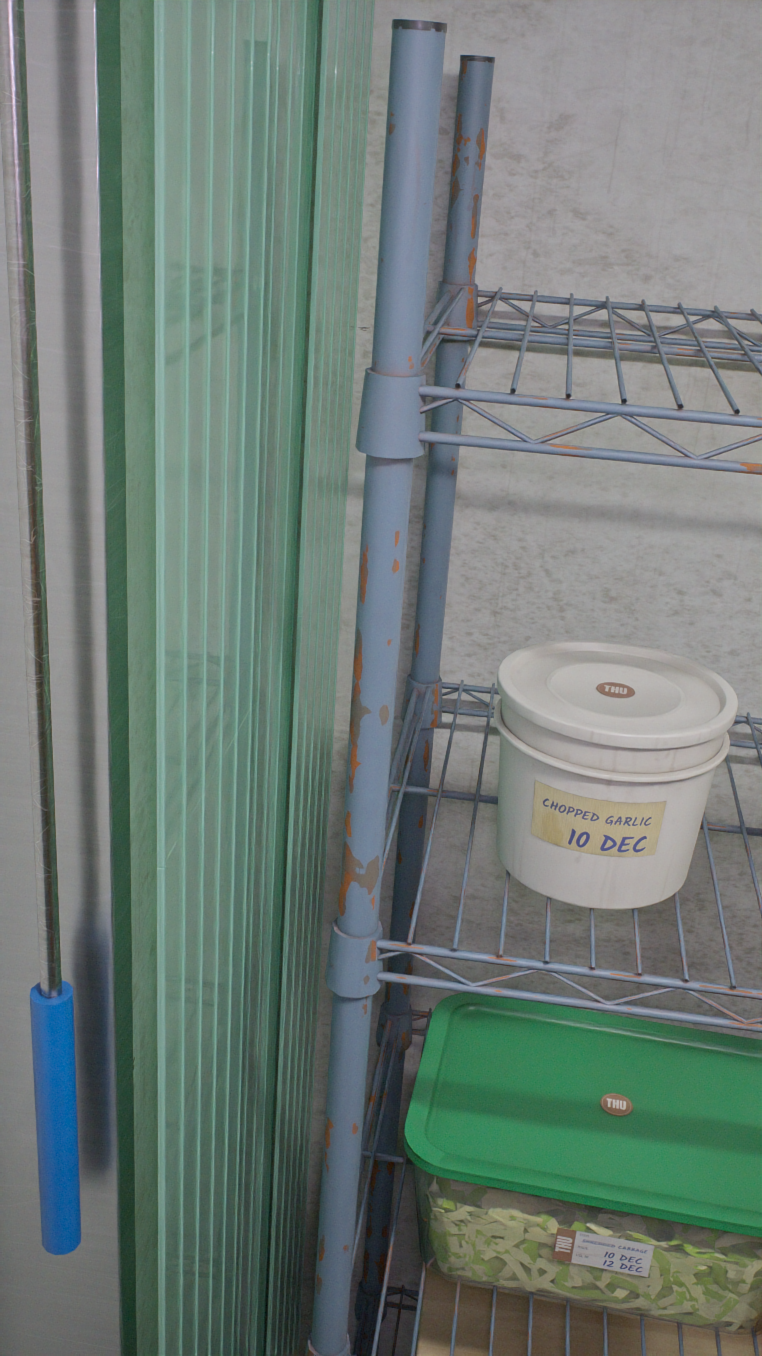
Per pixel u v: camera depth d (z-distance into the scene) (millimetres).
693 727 804
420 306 662
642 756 799
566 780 818
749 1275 956
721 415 662
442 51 619
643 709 837
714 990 793
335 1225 901
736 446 668
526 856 862
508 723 849
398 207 639
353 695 750
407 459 693
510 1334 1204
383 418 676
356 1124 870
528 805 846
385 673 738
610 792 812
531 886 867
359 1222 1068
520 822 858
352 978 814
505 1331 1207
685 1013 806
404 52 613
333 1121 868
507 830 876
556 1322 1220
